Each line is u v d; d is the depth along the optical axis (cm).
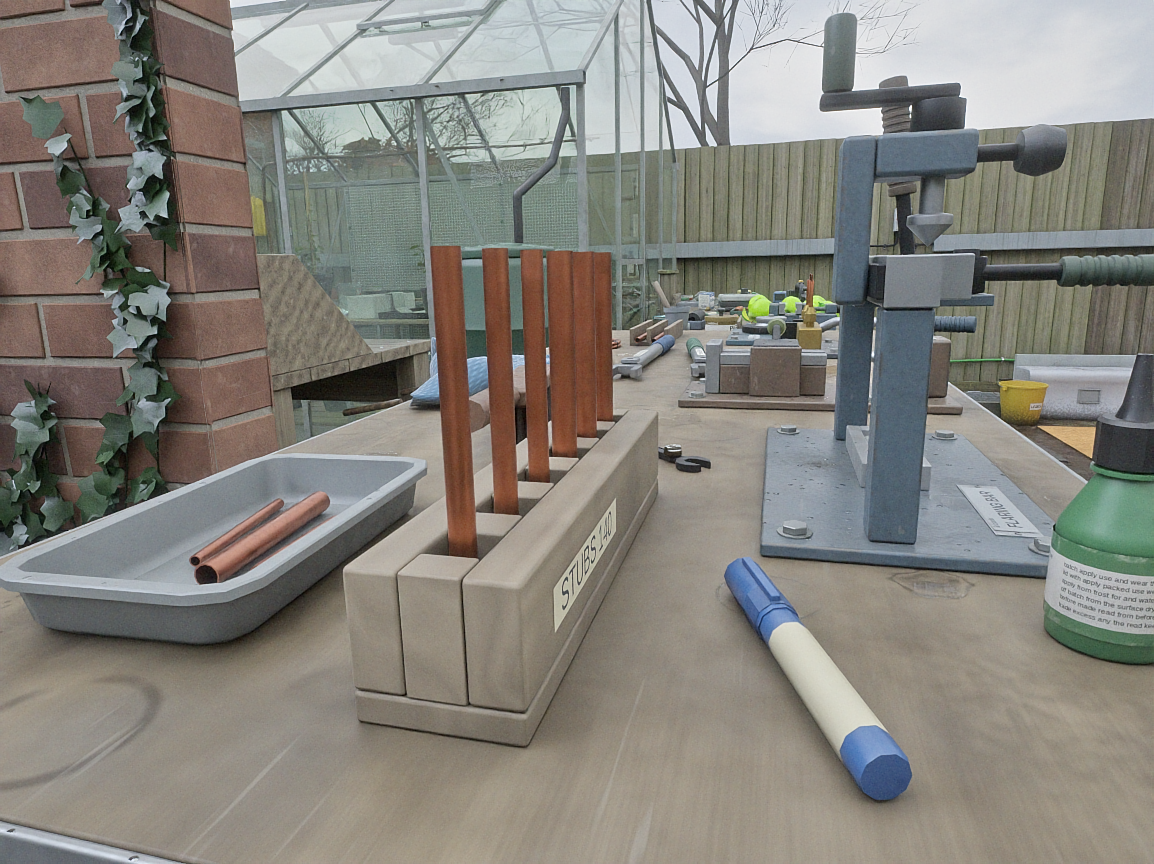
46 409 89.0
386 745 23.0
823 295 523.5
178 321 83.4
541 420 31.7
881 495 35.8
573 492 30.0
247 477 45.0
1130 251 469.6
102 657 28.8
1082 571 26.7
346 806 20.5
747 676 26.4
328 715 24.7
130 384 83.2
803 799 20.3
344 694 25.9
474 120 479.2
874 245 504.9
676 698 25.2
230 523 42.6
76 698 26.0
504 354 27.0
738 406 73.8
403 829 19.6
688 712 24.4
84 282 85.7
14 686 26.9
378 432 67.3
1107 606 26.3
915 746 22.4
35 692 26.5
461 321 22.9
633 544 39.0
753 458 55.4
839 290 36.5
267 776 21.8
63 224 84.8
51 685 26.9
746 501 45.6
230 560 34.6
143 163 77.3
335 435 66.5
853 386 55.7
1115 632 26.3
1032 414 438.0
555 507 28.2
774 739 22.9
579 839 19.1
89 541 34.0
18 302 89.3
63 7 78.8
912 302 33.4
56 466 93.0
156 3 76.5
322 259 613.5
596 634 29.6
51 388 90.5
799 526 37.4
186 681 26.9
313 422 322.6
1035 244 476.6
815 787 20.8
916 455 35.0
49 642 30.1
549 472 32.5
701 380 84.3
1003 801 20.1
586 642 29.0
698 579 34.5
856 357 55.2
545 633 24.0
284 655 28.6
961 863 18.1
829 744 22.6
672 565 36.2
